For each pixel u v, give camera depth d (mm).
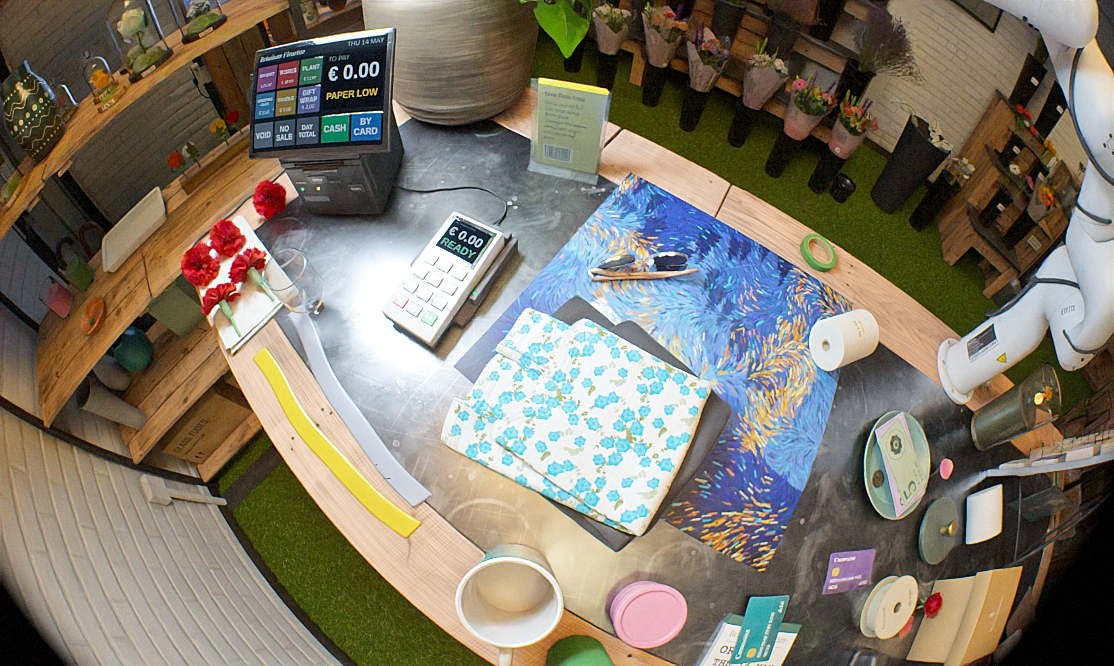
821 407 354
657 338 430
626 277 479
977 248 1296
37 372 332
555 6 390
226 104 1501
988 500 147
